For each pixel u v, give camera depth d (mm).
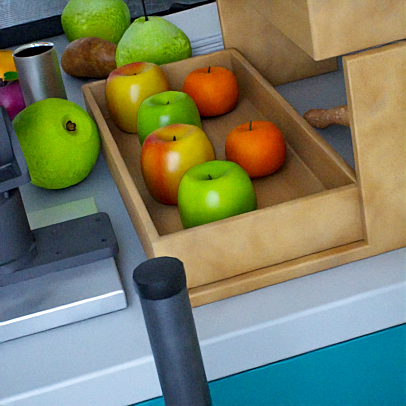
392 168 826
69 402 782
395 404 859
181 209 869
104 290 846
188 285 837
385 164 823
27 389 774
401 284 814
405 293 817
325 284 831
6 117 875
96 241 902
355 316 814
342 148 1047
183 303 628
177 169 930
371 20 784
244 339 798
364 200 832
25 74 1160
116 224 985
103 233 912
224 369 804
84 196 1052
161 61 1225
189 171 876
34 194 1077
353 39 787
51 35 1557
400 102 804
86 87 1158
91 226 928
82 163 1042
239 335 795
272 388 822
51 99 1054
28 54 1191
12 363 808
